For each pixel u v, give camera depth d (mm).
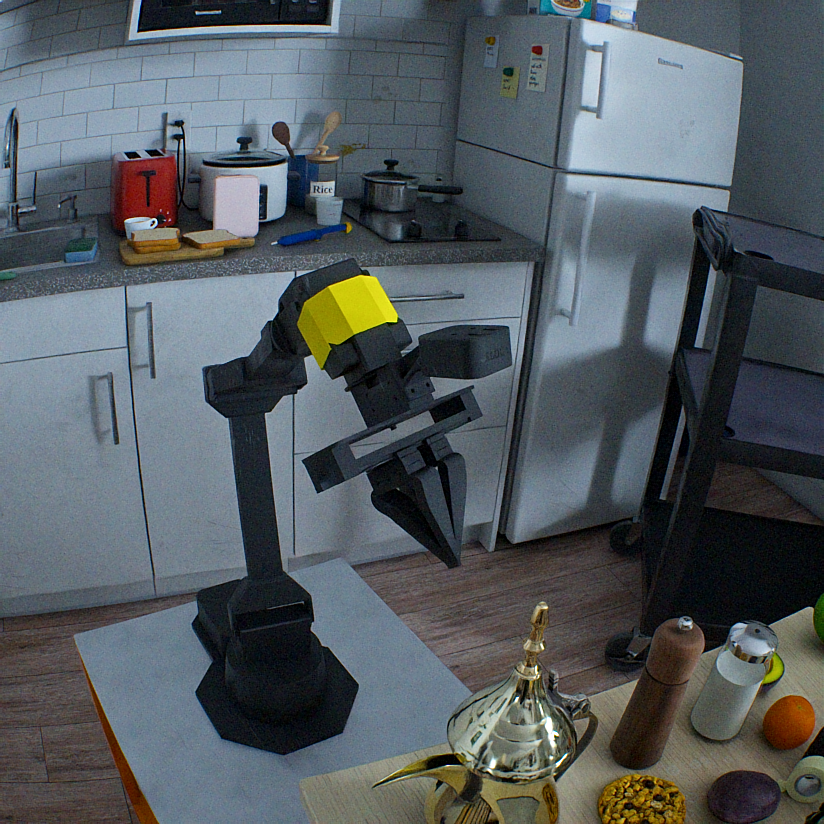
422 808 638
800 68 2243
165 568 1838
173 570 1850
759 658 663
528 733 503
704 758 697
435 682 1033
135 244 1489
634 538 2244
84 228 1772
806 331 2535
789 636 872
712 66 1765
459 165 2230
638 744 670
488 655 1872
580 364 2031
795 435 1573
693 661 623
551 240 1852
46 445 1567
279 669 918
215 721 914
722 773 676
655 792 645
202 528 1832
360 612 1153
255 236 1722
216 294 1589
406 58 2077
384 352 523
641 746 670
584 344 2006
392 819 623
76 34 1637
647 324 2066
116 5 1646
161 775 828
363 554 2159
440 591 2086
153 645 1035
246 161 1724
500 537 2338
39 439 1554
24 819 1198
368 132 2145
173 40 1766
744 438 1535
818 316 2468
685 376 1799
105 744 1468
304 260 1601
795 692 780
